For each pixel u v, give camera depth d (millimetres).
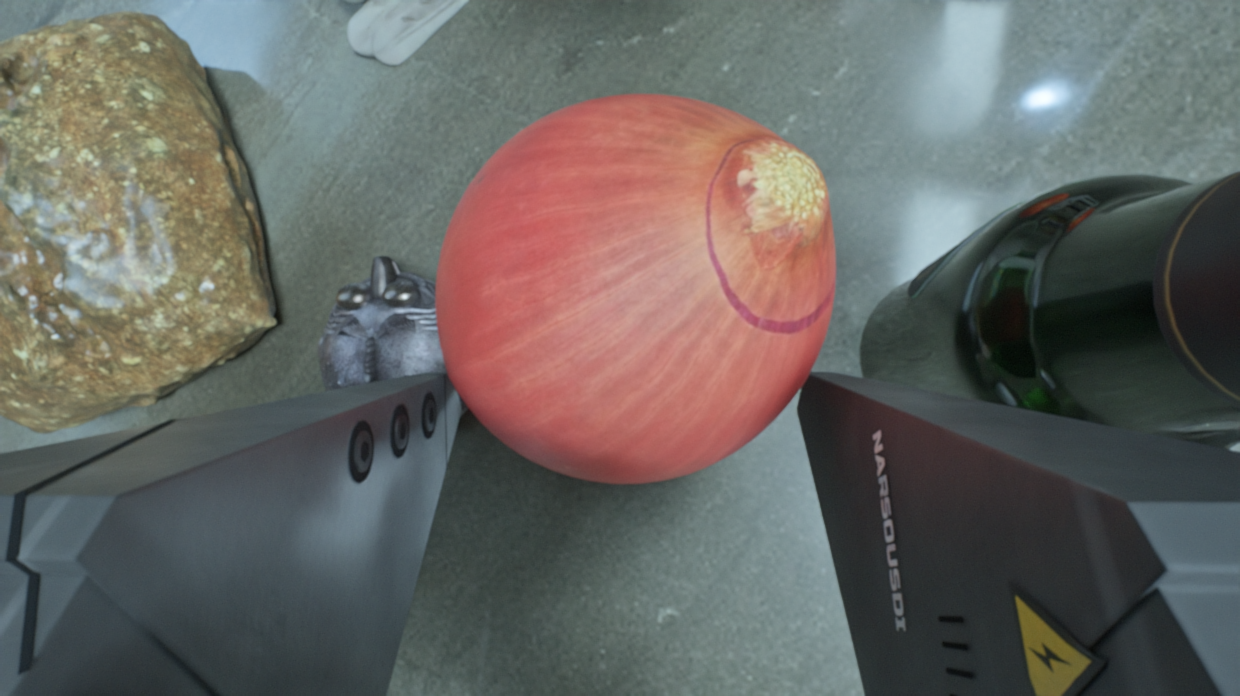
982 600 65
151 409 329
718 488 272
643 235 93
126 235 253
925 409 86
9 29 360
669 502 276
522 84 299
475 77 304
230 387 320
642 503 278
